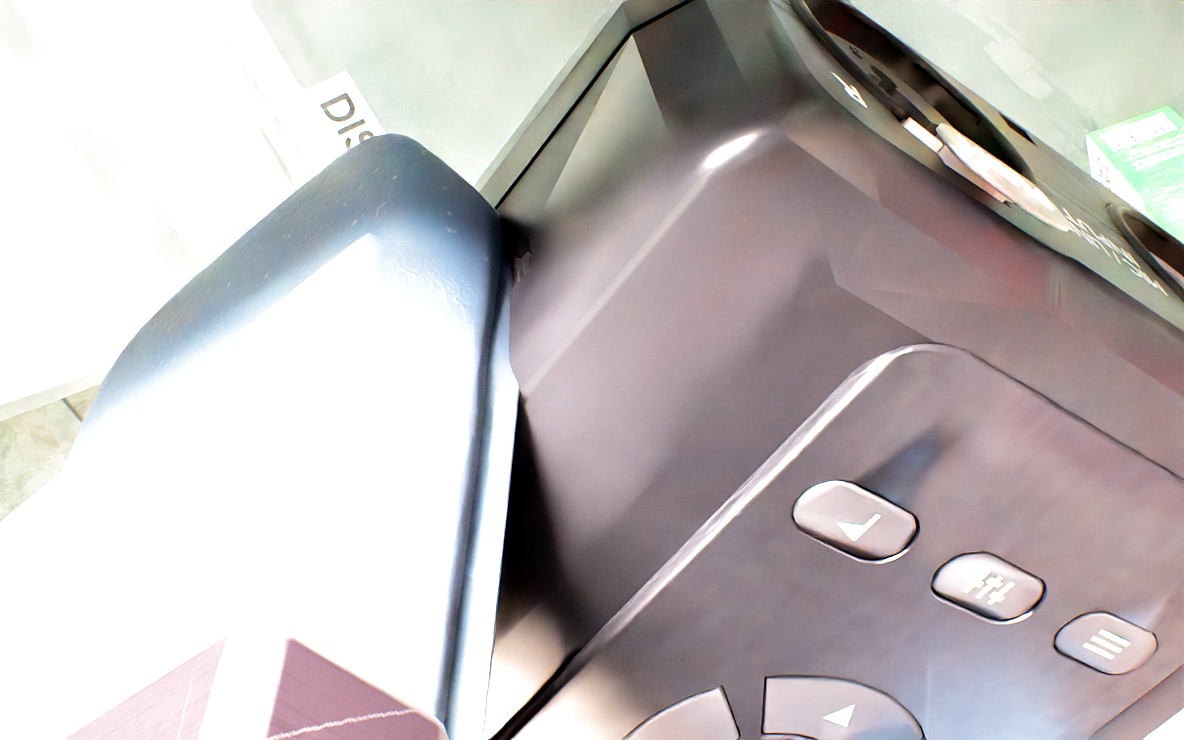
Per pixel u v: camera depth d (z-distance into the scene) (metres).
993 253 0.082
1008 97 0.641
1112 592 0.095
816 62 0.082
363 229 0.085
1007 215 0.084
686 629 0.092
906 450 0.085
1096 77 0.641
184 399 0.083
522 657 0.092
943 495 0.087
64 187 0.874
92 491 0.084
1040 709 0.103
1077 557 0.093
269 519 0.063
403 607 0.064
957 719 0.102
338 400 0.068
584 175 0.086
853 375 0.081
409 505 0.068
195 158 0.985
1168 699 0.106
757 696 0.097
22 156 0.857
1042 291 0.084
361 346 0.072
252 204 1.014
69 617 0.073
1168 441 0.090
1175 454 0.091
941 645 0.096
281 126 0.585
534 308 0.083
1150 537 0.093
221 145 0.982
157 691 0.057
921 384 0.082
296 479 0.064
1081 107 0.650
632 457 0.084
